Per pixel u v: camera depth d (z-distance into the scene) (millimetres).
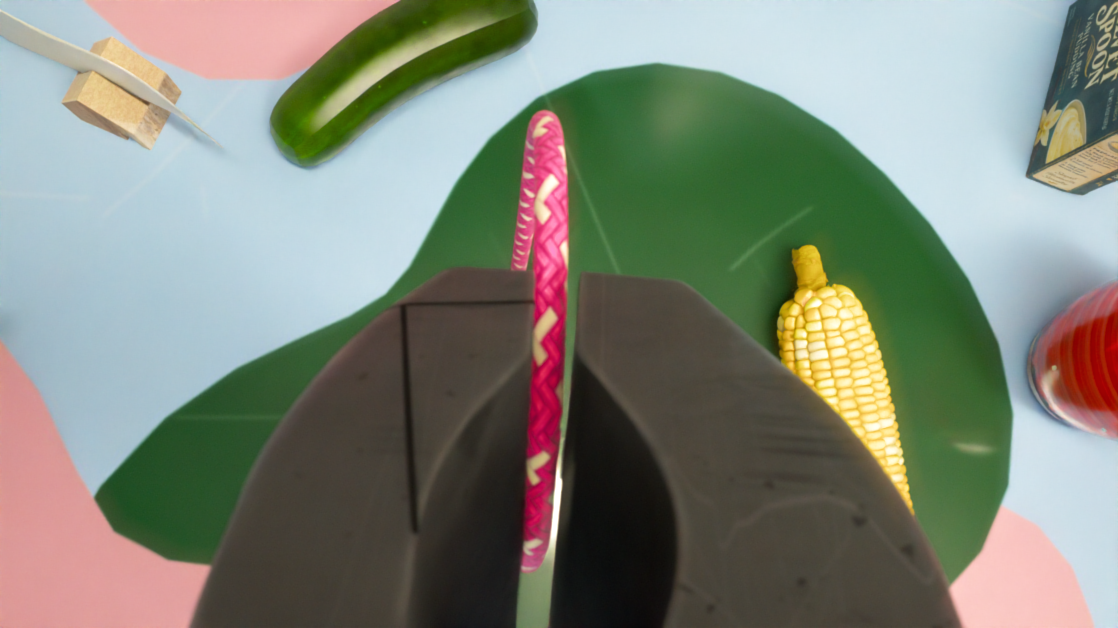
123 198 487
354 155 499
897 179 517
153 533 462
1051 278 514
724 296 500
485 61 488
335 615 77
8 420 466
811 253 478
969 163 521
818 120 519
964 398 500
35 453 464
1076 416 459
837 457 97
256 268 486
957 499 491
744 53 522
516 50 494
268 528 84
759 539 86
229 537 83
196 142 494
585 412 114
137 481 466
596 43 517
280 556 81
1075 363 441
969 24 534
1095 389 429
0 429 465
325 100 460
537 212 146
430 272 492
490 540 119
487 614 128
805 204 511
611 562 115
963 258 512
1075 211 521
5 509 459
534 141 160
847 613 80
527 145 200
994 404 500
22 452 464
